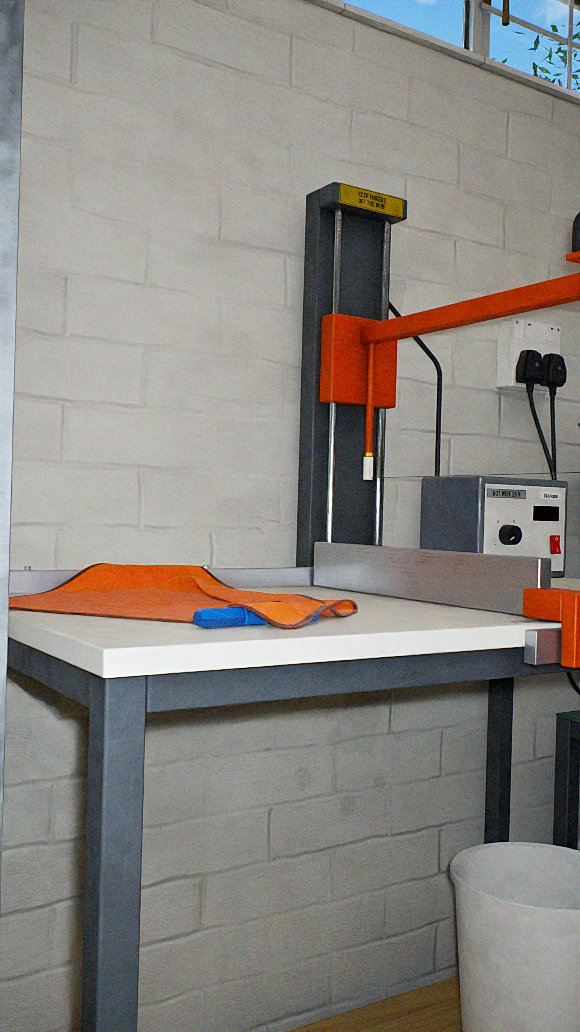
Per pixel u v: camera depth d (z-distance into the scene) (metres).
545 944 1.193
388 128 1.556
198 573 1.130
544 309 1.761
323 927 1.513
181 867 1.375
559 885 1.403
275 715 1.457
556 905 1.402
